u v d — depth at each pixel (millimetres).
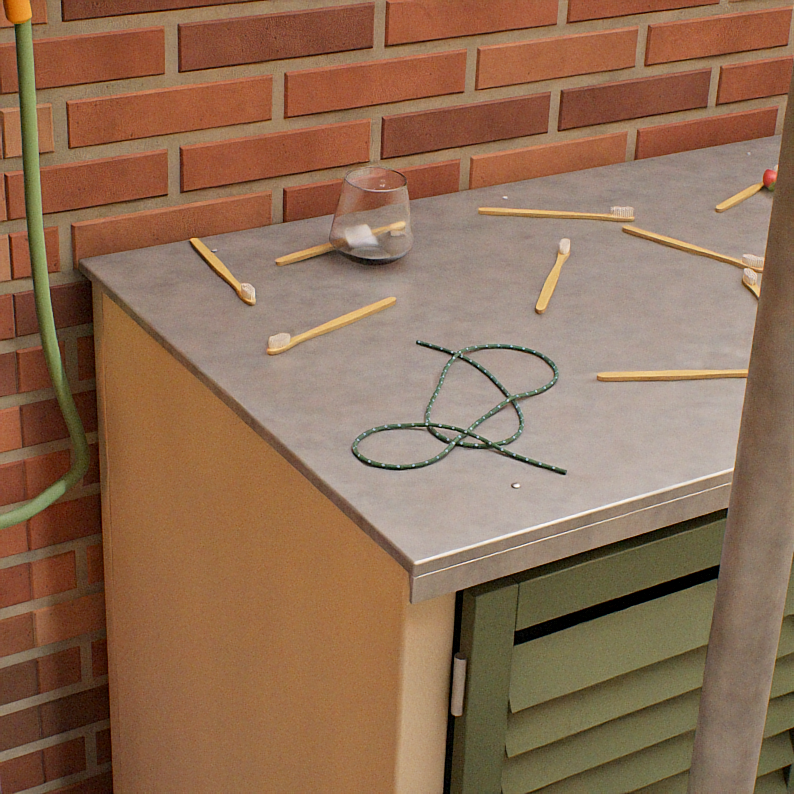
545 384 1711
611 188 2219
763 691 1232
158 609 2000
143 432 1924
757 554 1175
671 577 1610
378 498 1501
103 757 2271
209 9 1916
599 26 2211
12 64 1819
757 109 2416
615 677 1647
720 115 2384
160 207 1985
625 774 1702
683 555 1607
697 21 2289
